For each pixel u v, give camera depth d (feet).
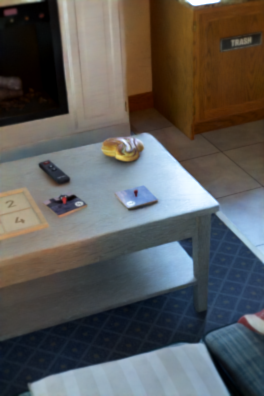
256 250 8.684
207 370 4.480
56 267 6.673
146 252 7.965
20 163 7.908
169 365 4.480
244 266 8.416
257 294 7.934
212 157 10.995
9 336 6.846
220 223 9.287
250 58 11.129
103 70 10.777
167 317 7.651
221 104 11.342
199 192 7.150
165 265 7.727
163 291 7.349
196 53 10.681
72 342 7.363
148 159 7.856
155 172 7.575
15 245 6.436
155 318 7.645
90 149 8.148
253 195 9.897
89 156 7.988
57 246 6.413
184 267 7.679
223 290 8.025
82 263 6.771
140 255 7.918
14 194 7.248
